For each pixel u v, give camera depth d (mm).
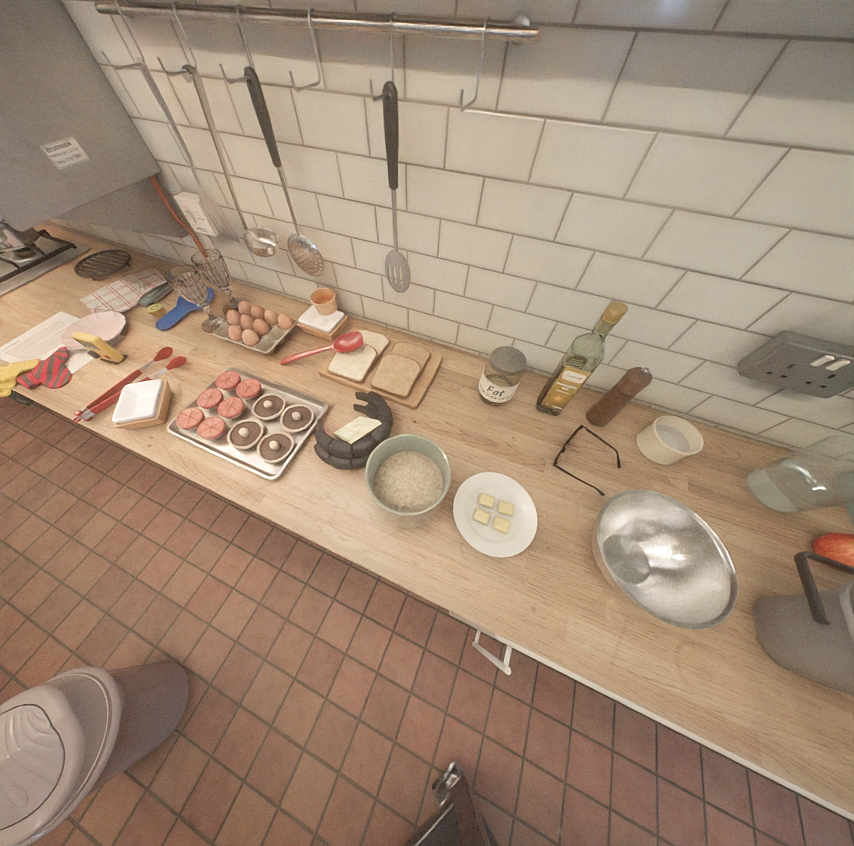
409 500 533
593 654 469
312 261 708
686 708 435
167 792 986
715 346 557
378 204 601
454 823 830
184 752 1036
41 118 562
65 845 927
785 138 347
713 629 487
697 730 423
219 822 952
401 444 560
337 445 586
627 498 525
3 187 550
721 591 442
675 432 648
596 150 417
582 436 683
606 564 448
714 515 587
